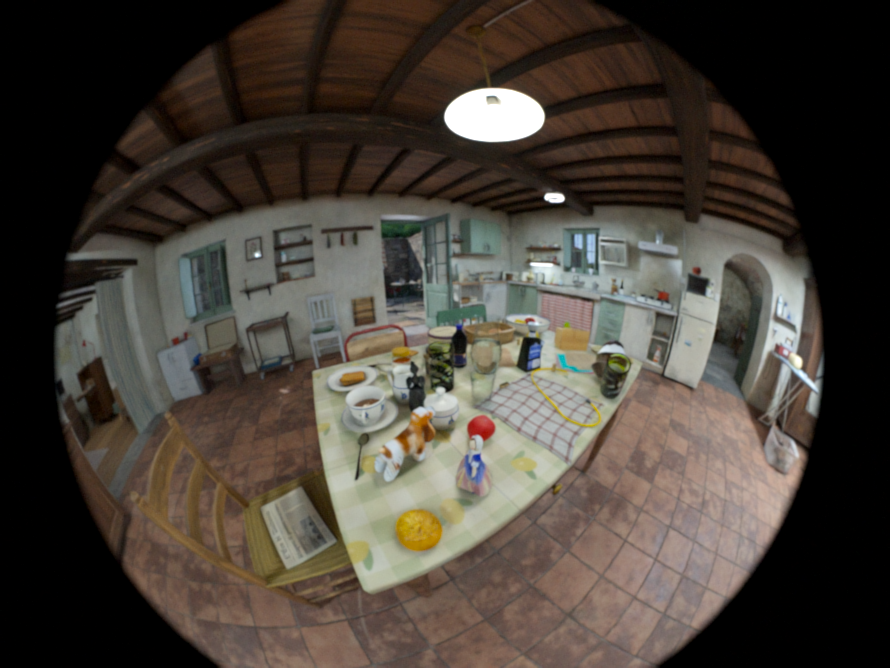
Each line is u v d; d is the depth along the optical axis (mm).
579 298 2944
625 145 832
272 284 2437
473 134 600
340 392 691
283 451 1296
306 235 2672
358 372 778
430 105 897
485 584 567
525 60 345
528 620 357
